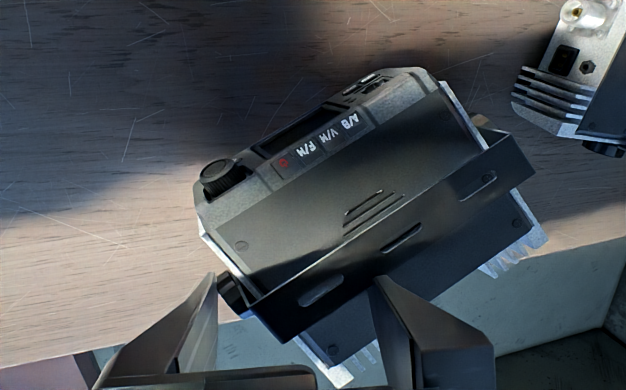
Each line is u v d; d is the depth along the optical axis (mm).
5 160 247
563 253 1658
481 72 324
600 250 1722
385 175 235
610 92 305
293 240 228
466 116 242
